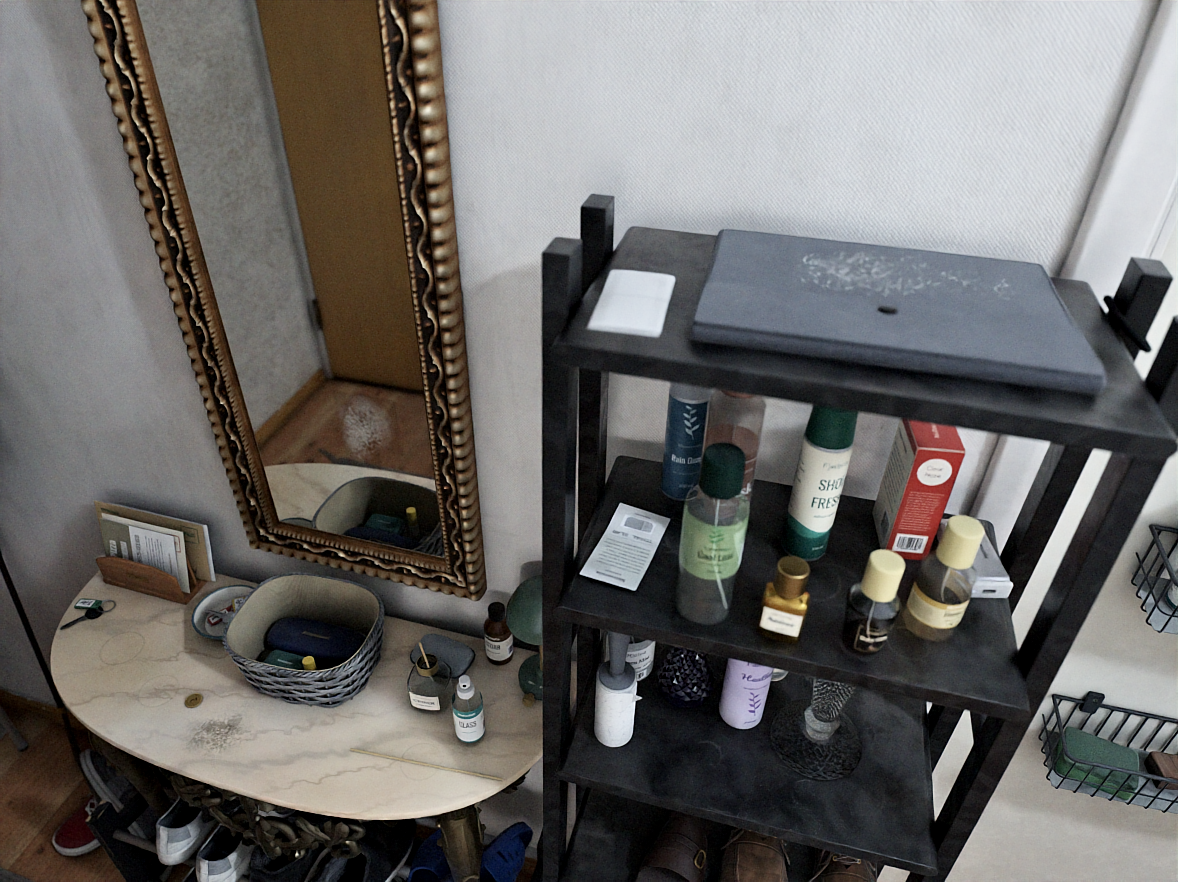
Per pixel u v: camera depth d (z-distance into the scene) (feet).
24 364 4.016
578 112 2.534
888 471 2.651
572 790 4.820
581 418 2.691
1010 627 2.385
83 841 5.496
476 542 3.695
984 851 4.400
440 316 2.979
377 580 4.185
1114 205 2.209
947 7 2.099
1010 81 2.153
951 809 2.681
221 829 4.514
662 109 2.457
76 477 4.443
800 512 2.513
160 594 4.304
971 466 2.848
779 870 3.392
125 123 2.883
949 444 2.378
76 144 3.148
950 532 2.157
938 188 2.361
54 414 4.177
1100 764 3.308
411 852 5.145
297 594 4.093
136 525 4.225
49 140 3.174
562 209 2.736
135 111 2.870
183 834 4.437
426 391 3.239
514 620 3.537
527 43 2.457
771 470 3.100
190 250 3.171
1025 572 2.546
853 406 1.781
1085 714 3.628
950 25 2.120
